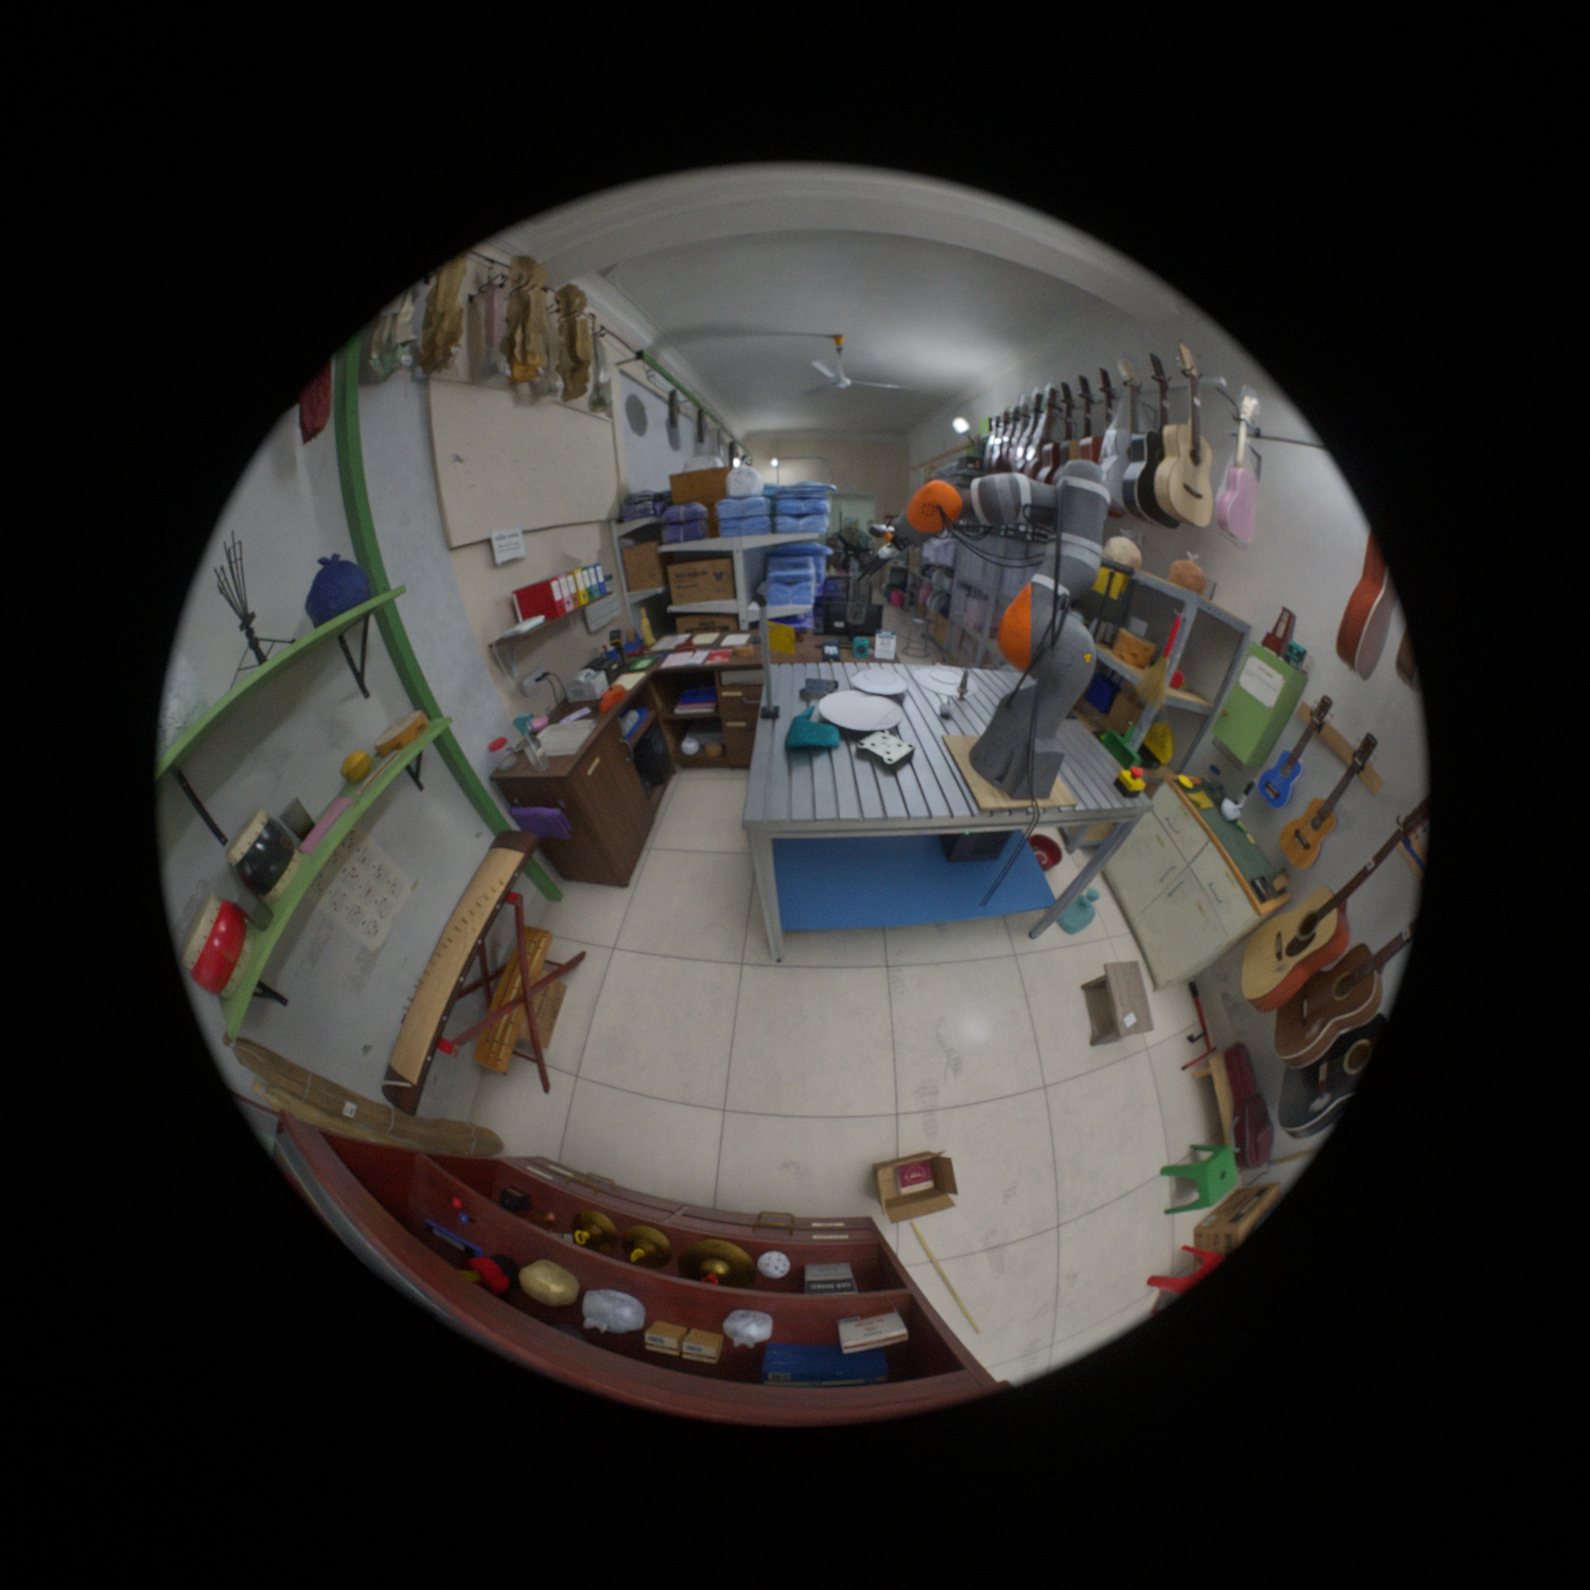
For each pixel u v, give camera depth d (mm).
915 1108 912
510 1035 869
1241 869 677
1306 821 445
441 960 717
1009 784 799
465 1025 898
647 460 2085
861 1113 921
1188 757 1187
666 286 707
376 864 658
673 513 1880
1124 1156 535
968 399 2429
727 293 897
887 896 1346
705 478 1927
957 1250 469
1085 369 823
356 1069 361
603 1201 489
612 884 1651
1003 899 1287
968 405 2524
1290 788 530
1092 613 1846
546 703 1584
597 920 1523
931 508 683
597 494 1582
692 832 1949
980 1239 482
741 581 2159
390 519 484
